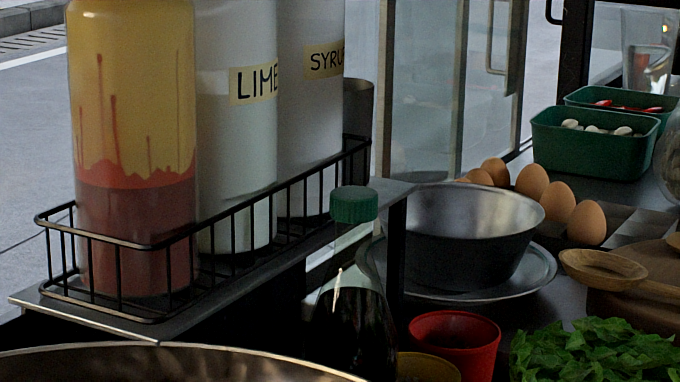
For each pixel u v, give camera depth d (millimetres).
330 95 851
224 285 750
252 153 779
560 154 1471
